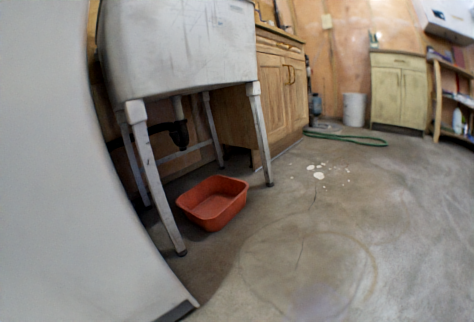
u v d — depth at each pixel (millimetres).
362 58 1429
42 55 64
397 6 717
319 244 464
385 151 947
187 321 285
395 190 577
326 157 1033
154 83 356
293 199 708
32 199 81
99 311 128
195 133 1155
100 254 149
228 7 431
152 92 359
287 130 1087
